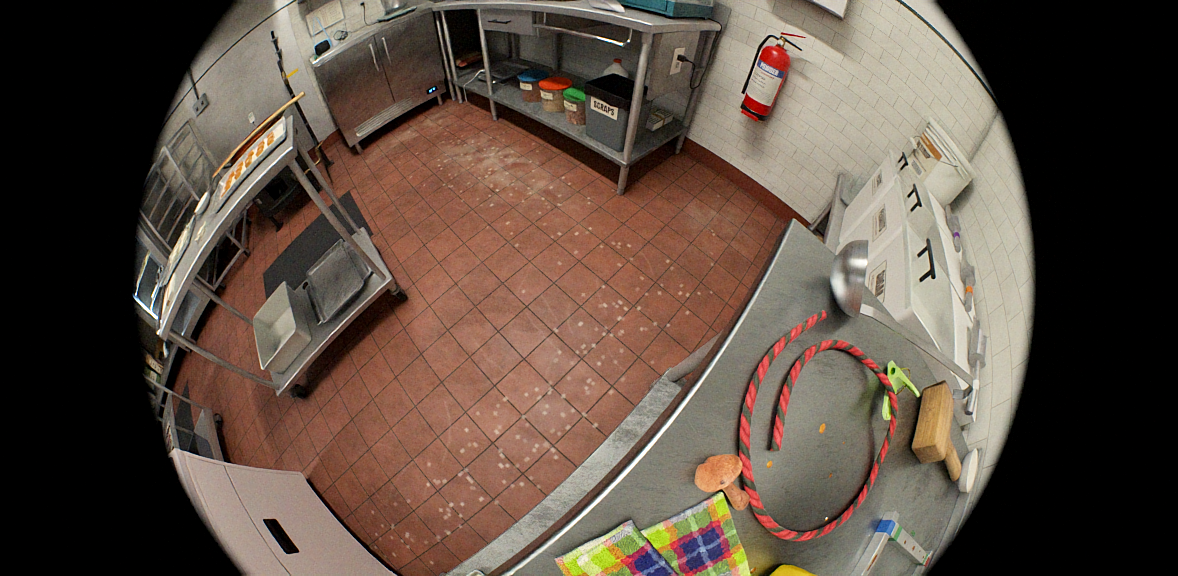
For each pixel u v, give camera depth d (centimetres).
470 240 133.6
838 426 20.1
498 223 138.9
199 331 86.4
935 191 49.4
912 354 23.4
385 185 152.9
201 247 27.3
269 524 26.8
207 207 34.7
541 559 15.4
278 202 119.2
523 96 158.5
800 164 121.4
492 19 109.2
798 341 24.7
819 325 25.6
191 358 72.7
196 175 65.1
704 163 170.0
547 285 123.8
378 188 151.7
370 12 122.4
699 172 165.2
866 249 21.3
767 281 28.0
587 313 118.5
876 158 83.5
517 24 103.8
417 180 154.2
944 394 15.1
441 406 97.2
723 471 16.8
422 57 150.5
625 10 81.6
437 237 134.0
